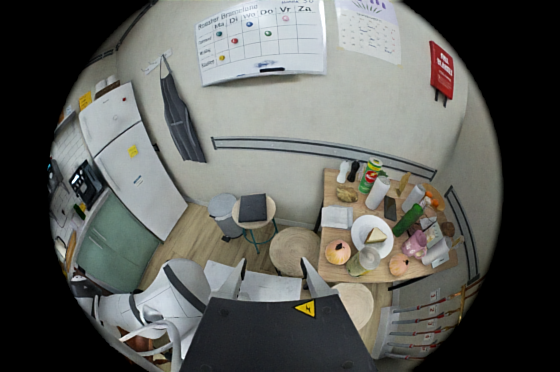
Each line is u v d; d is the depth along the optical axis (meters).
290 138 0.712
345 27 0.232
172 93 0.580
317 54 0.372
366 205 0.546
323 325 0.056
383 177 0.464
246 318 0.065
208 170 1.095
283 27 0.300
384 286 0.772
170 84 0.530
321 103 0.544
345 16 0.182
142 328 0.051
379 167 0.487
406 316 0.379
